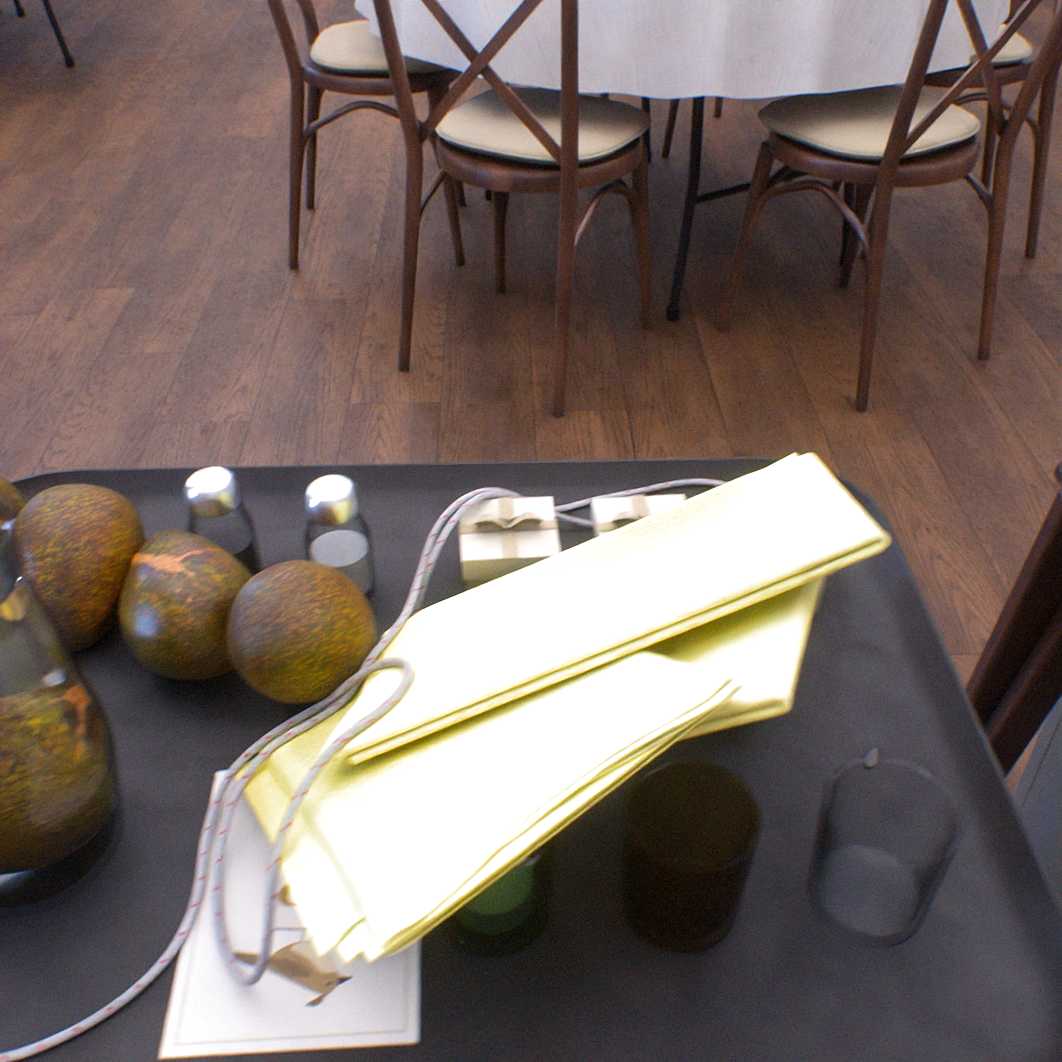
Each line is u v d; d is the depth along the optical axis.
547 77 2.105
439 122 2.088
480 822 0.384
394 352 2.460
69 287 2.718
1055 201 3.103
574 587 0.527
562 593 0.526
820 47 2.003
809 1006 0.471
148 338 2.516
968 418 2.240
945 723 0.588
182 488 0.752
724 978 0.481
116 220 3.033
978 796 0.550
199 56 4.239
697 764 0.573
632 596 0.481
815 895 0.513
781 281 2.724
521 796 0.388
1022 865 0.511
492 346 2.479
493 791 0.400
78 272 2.783
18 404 2.300
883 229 2.072
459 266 2.798
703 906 0.509
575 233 2.077
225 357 2.447
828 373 2.380
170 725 0.596
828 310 2.605
